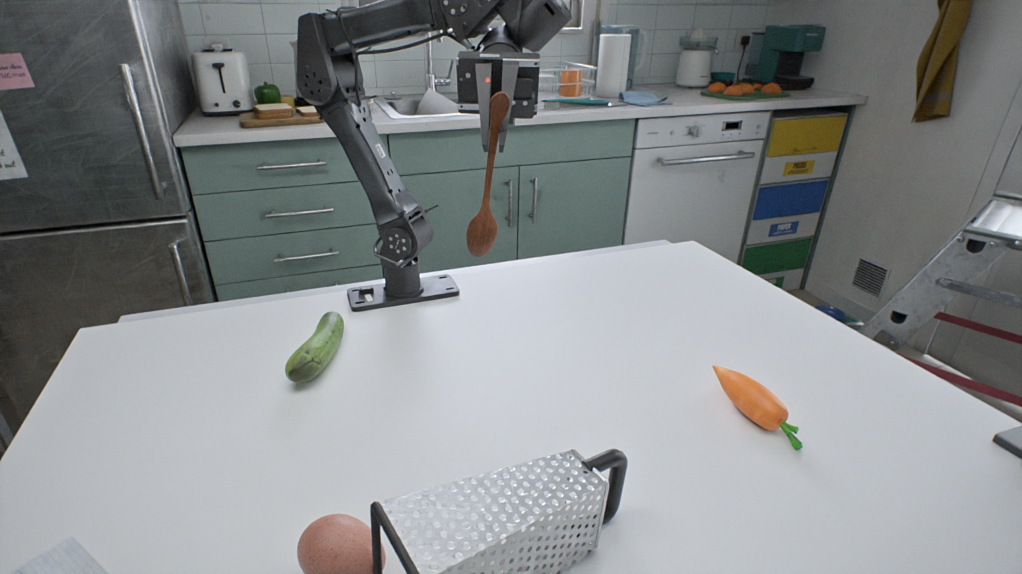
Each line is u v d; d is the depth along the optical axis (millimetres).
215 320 902
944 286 1332
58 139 1429
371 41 786
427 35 2112
